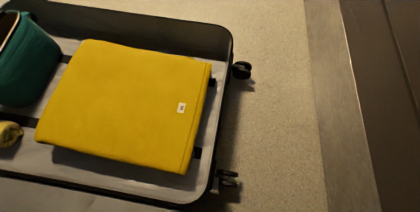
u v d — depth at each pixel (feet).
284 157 1.589
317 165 1.567
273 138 1.643
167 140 1.386
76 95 1.477
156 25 1.687
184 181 1.445
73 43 1.871
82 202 1.113
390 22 1.006
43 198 1.125
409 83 0.885
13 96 1.479
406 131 0.888
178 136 1.405
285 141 1.634
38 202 1.122
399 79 0.938
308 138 1.642
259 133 1.658
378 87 1.055
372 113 1.083
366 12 1.182
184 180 1.447
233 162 1.577
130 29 1.793
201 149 1.520
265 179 1.532
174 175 1.459
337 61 1.431
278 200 1.480
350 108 1.258
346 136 1.279
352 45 1.285
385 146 0.989
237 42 1.979
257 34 2.013
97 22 1.785
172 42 1.848
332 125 1.441
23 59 1.501
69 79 1.519
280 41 1.983
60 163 1.490
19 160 1.499
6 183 1.146
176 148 1.366
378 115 1.043
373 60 1.102
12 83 1.451
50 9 1.741
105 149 1.332
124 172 1.467
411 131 0.866
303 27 2.044
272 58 1.914
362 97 1.166
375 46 1.095
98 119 1.414
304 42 1.979
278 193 1.497
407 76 0.896
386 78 1.009
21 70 1.499
